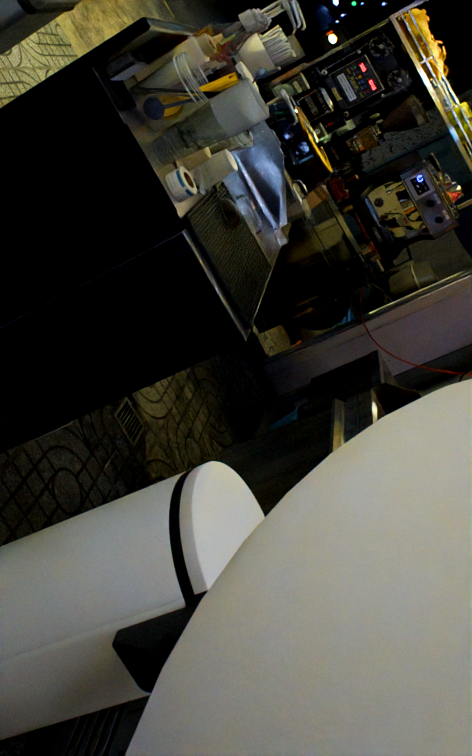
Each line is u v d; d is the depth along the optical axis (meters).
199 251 1.395
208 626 0.051
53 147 1.413
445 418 0.054
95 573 1.214
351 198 3.439
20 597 1.267
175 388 2.923
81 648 1.187
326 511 0.051
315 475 0.059
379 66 3.616
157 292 1.407
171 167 1.498
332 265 3.486
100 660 1.179
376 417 2.417
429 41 3.549
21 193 1.450
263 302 3.629
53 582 1.248
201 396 3.115
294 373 3.967
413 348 3.792
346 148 3.643
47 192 1.437
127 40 1.331
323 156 2.415
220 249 1.503
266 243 1.924
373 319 3.799
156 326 1.424
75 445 2.131
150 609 1.149
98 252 1.444
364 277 3.462
